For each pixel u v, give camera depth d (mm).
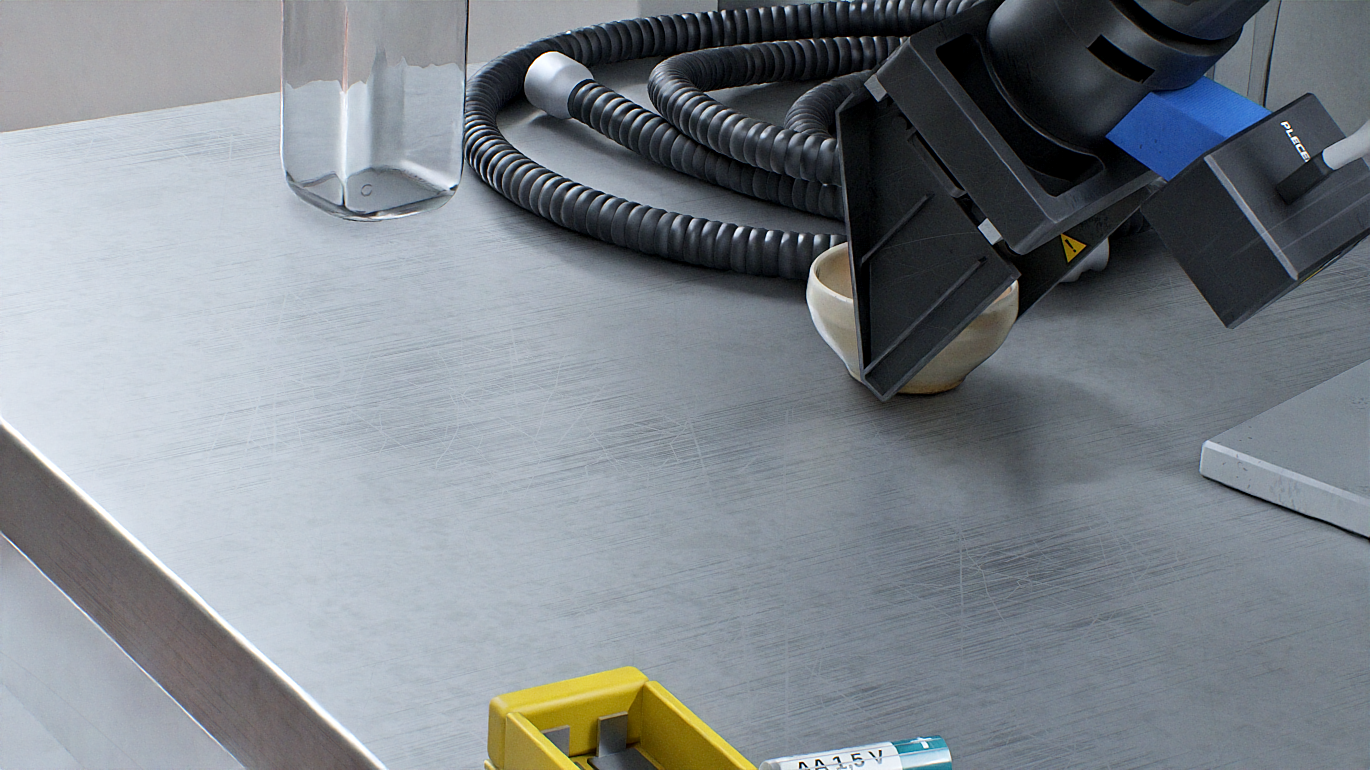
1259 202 1025
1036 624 999
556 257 1241
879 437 1113
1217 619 1008
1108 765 926
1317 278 1264
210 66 2003
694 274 1234
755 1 1753
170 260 1218
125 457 1068
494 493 1059
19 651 1140
